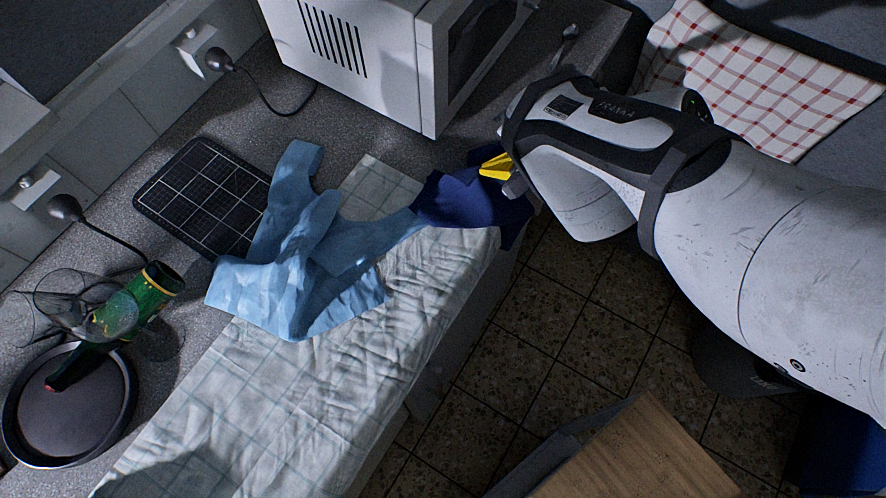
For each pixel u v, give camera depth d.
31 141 0.713
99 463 0.708
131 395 0.726
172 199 0.872
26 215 0.784
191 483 0.695
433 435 1.579
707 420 1.588
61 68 0.728
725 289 0.284
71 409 0.722
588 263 1.804
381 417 0.744
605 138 0.364
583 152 0.375
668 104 0.478
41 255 0.836
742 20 0.966
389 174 0.890
